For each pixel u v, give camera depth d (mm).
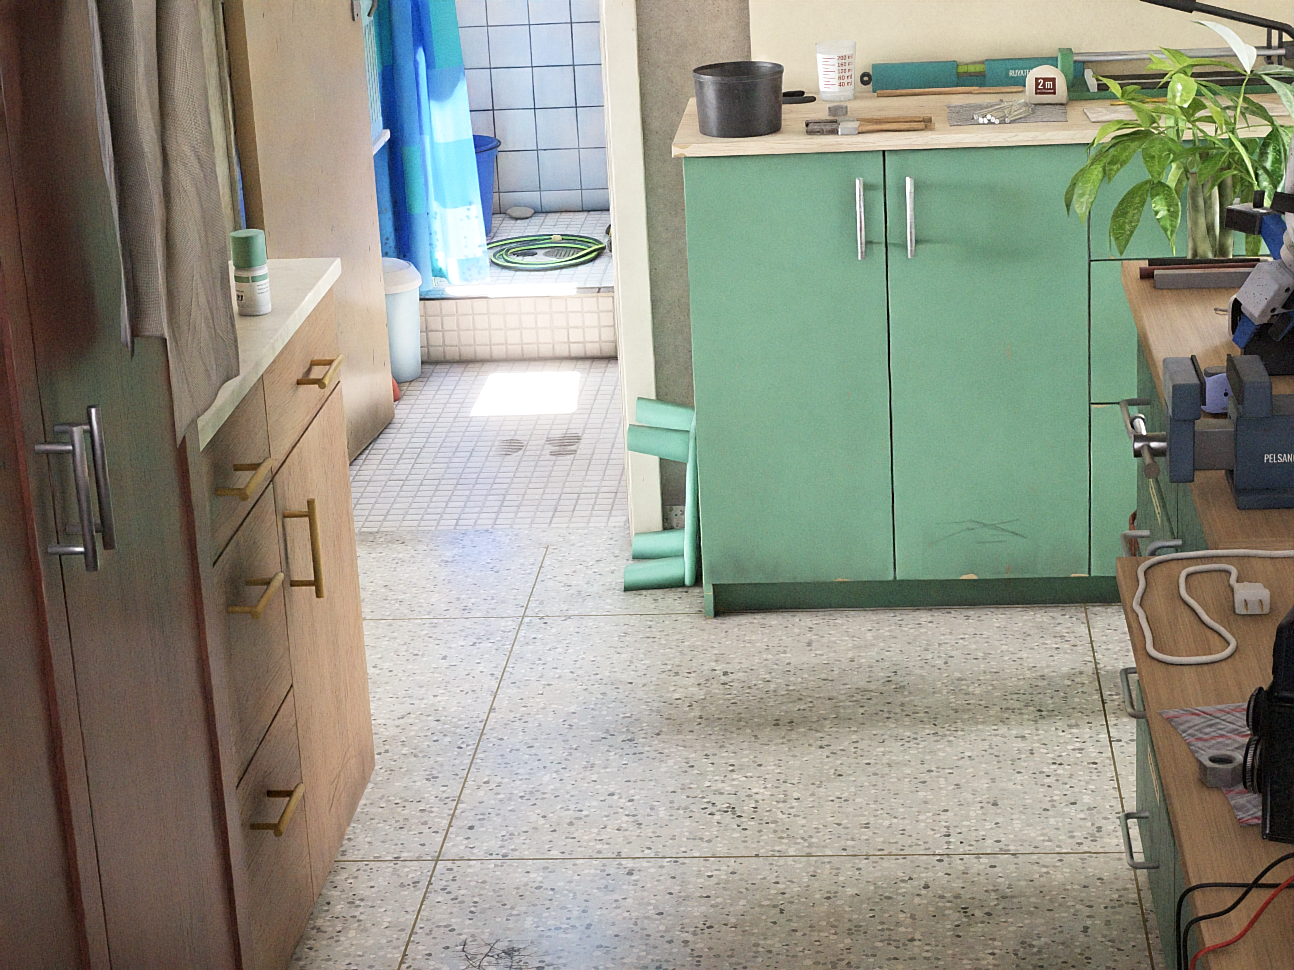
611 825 4131
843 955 3703
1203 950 1812
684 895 3897
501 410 6271
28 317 2451
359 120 5953
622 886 3934
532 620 4974
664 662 4747
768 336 4747
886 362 4744
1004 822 4070
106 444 2707
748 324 4743
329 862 3857
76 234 2625
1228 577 2478
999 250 4667
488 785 4293
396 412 6299
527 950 3763
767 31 5020
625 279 5173
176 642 2946
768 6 5006
